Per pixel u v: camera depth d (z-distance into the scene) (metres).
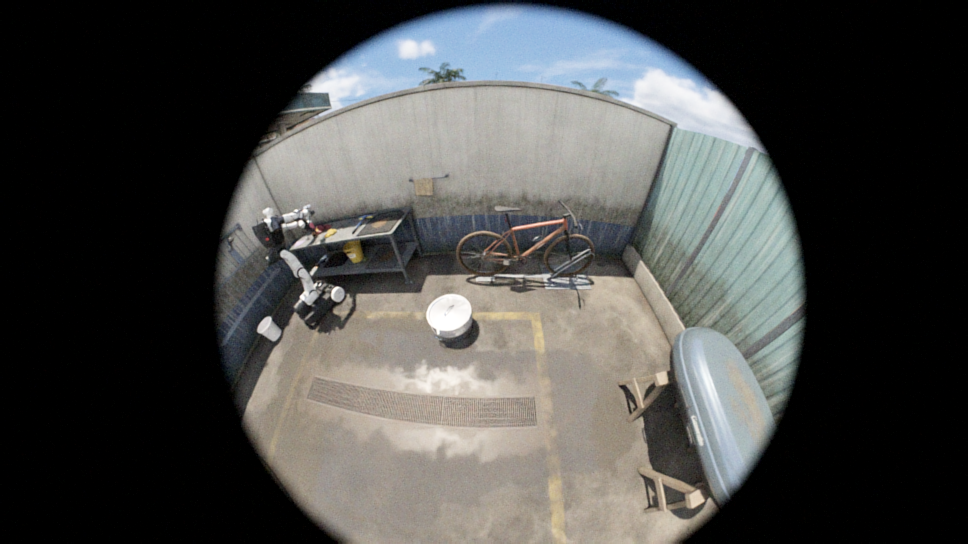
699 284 1.553
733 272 1.135
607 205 2.403
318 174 1.691
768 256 0.782
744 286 1.023
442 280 2.533
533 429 1.424
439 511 0.936
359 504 0.840
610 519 0.883
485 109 1.528
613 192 2.252
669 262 1.996
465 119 1.594
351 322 2.003
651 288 2.343
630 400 1.560
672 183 1.729
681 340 1.069
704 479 0.565
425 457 1.209
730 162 0.925
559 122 1.640
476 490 1.078
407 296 2.325
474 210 2.455
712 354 0.861
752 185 0.796
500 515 0.955
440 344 1.918
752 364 0.901
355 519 0.747
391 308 2.186
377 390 1.528
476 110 1.529
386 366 1.701
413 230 2.532
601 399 1.585
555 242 2.206
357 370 1.626
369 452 1.148
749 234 0.924
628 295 2.493
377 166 1.834
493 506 1.001
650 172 1.974
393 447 1.219
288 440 0.989
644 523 0.807
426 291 2.393
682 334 1.103
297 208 1.943
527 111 1.558
